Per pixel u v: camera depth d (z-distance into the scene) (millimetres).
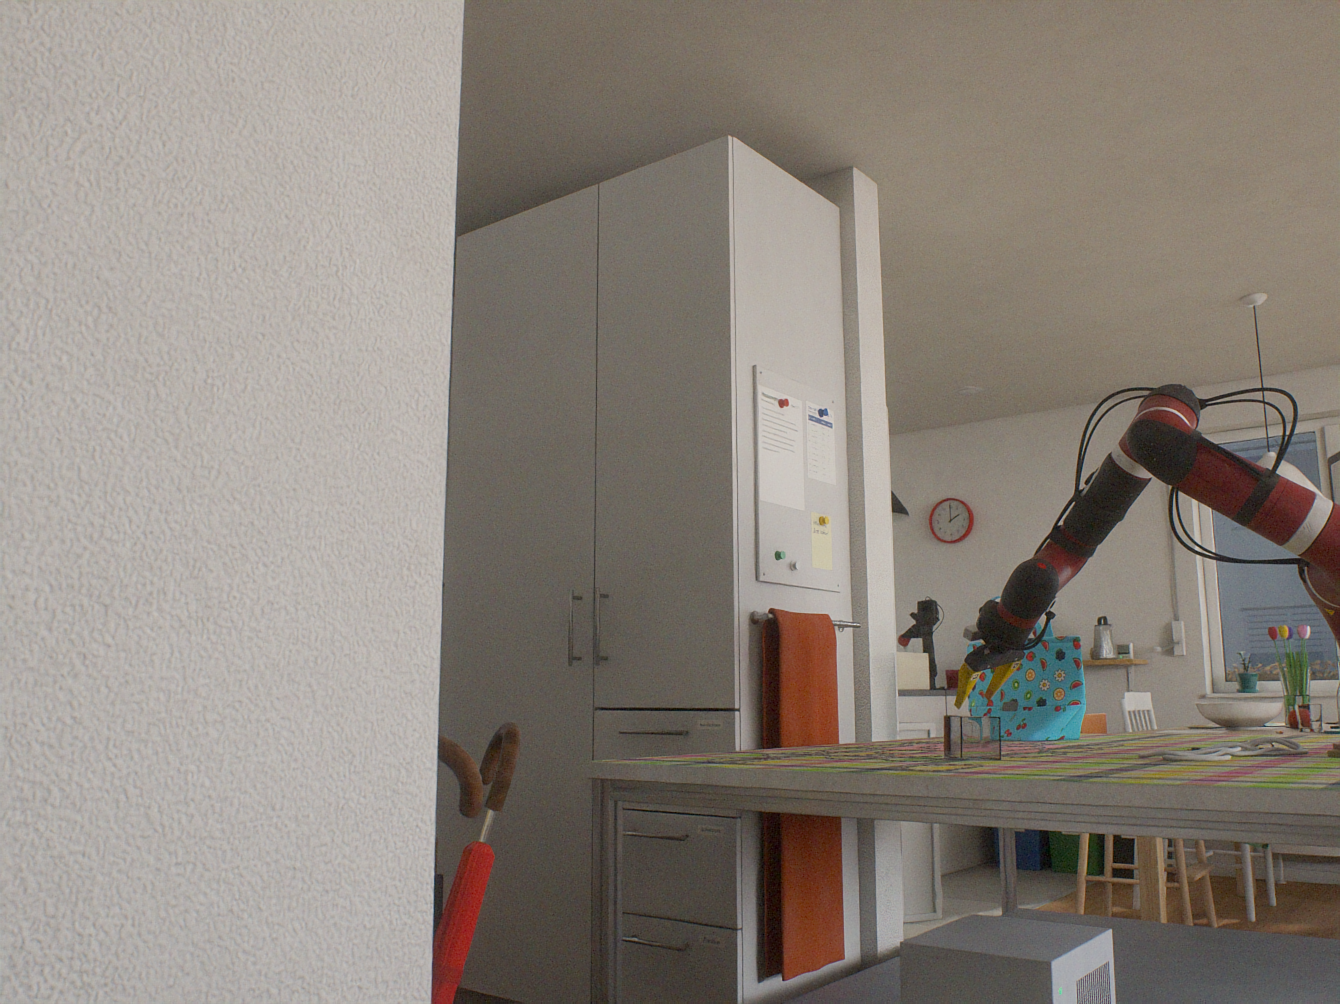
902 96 2904
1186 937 2894
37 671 824
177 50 969
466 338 3400
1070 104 2936
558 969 2840
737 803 1809
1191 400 1993
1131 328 4745
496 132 3090
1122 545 5767
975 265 4055
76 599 853
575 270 3144
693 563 2746
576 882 2841
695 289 2860
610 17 2562
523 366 3224
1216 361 5211
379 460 1099
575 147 3179
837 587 3022
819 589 2951
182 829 899
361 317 1099
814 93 2892
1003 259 3998
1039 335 4843
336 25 1111
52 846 818
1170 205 3543
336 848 1012
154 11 955
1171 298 4382
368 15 1146
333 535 1047
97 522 872
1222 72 2771
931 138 3126
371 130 1134
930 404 5995
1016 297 4381
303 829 987
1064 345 4981
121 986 846
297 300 1042
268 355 1012
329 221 1081
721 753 2275
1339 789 1285
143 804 876
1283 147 3152
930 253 3946
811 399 3021
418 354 1152
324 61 1095
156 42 954
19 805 803
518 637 3088
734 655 2634
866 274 3282
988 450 6298
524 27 2599
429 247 1180
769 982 2600
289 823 977
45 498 843
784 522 2844
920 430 6579
